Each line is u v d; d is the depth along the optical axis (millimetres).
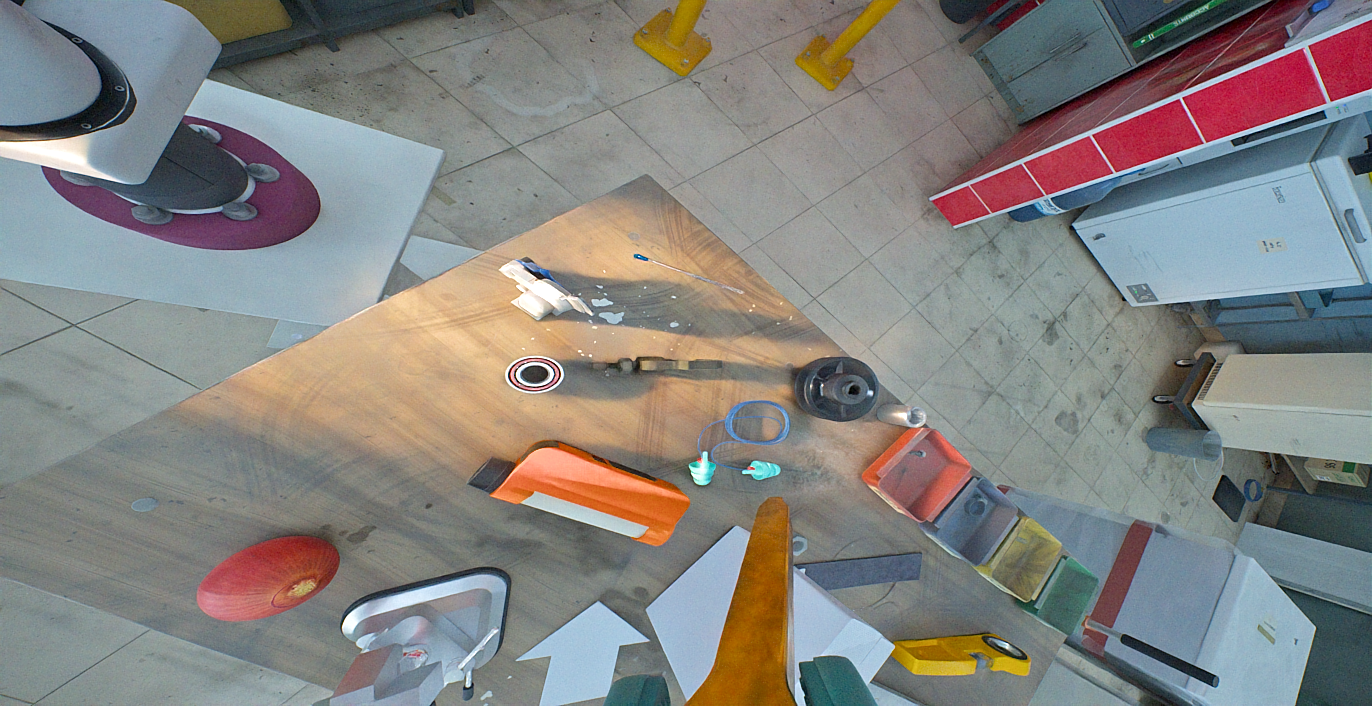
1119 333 2497
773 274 1540
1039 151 1484
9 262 353
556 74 1266
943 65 1985
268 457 321
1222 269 2054
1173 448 2442
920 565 576
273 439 323
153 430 298
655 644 431
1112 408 2421
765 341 505
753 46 1558
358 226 450
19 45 211
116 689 851
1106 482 2354
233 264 409
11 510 271
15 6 213
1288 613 1127
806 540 494
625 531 385
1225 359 2515
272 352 974
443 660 314
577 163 1277
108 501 288
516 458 390
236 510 313
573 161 1272
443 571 362
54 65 224
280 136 428
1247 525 3046
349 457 341
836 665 79
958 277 1947
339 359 342
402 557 351
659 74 1400
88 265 371
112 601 286
